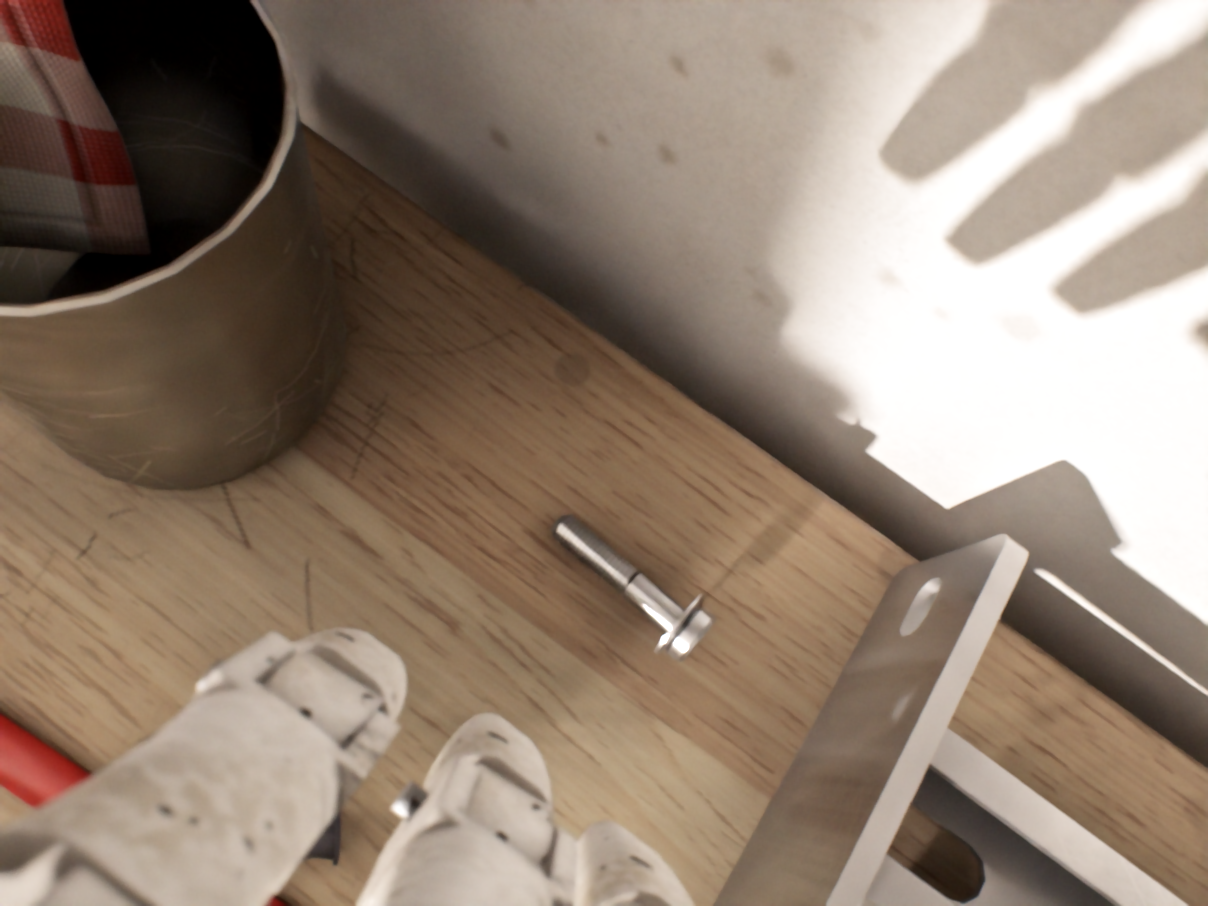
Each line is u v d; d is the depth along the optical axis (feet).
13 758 0.599
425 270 0.807
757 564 0.768
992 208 0.541
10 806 0.607
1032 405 0.655
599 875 0.293
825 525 0.792
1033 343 0.607
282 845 0.176
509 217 0.888
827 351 0.752
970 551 0.676
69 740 0.628
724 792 0.697
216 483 0.709
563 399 0.788
